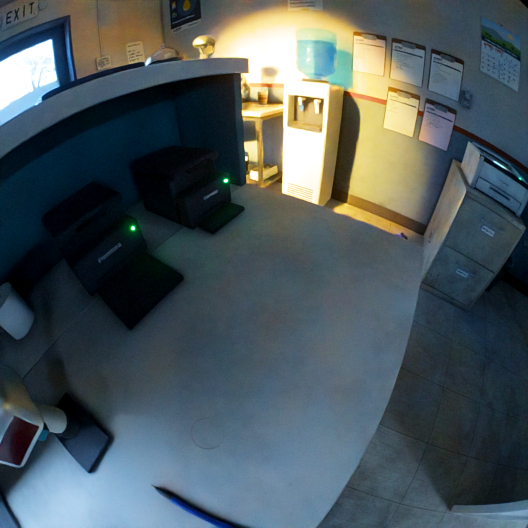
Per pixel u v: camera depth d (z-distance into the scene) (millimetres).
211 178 438
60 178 344
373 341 282
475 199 755
